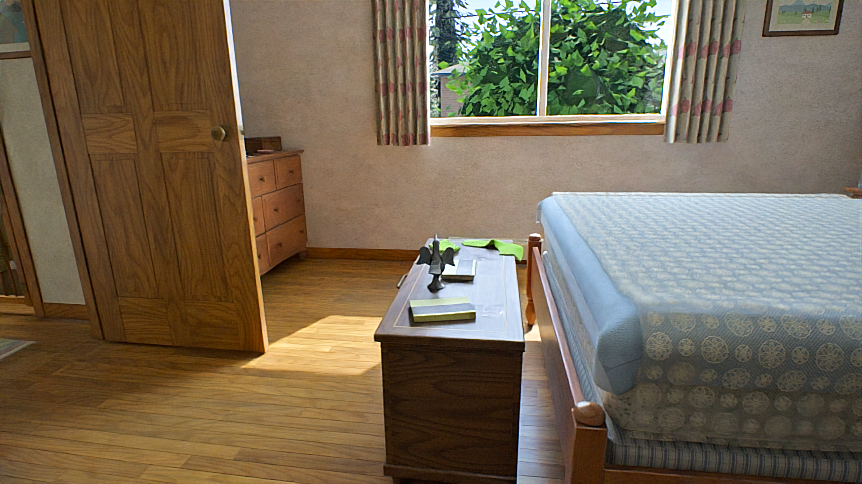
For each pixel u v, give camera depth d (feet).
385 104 9.767
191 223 6.233
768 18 8.394
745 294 2.856
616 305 2.855
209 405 5.419
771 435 2.639
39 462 4.503
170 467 4.432
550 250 5.978
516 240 10.228
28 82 6.897
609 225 4.824
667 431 2.639
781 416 2.524
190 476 4.315
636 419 2.643
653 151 9.391
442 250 5.727
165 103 5.835
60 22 5.769
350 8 9.591
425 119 9.667
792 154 8.988
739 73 8.770
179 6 5.480
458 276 4.847
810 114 8.754
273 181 9.155
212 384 5.858
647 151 9.409
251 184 8.328
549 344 4.598
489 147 9.893
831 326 2.410
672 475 2.756
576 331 3.996
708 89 8.646
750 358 2.435
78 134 6.149
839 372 2.452
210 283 6.436
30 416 5.235
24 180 7.373
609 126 9.361
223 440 4.810
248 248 6.191
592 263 3.655
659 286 3.074
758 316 2.588
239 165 5.895
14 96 6.998
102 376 6.078
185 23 5.523
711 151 9.214
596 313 3.022
